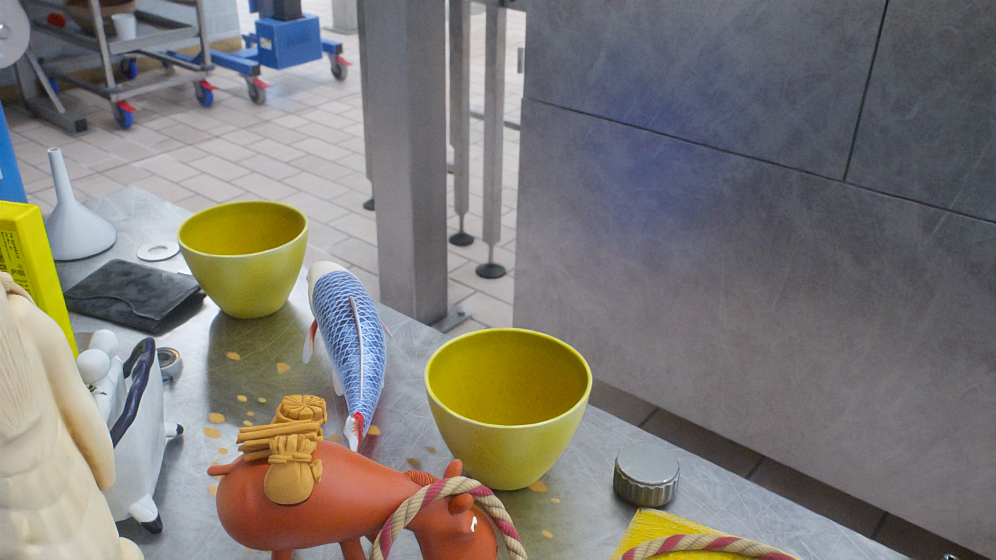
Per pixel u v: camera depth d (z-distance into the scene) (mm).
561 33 1540
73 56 3834
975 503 1384
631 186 1570
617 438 575
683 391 1677
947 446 1377
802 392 1508
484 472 506
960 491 1392
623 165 1564
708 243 1513
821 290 1412
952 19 1144
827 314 1421
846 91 1266
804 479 1790
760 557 477
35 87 3790
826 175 1333
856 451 1485
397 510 421
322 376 627
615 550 489
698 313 1584
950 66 1167
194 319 690
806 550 493
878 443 1452
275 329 680
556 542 494
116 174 3085
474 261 2580
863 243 1337
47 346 377
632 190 1572
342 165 3207
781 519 514
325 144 3389
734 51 1350
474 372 560
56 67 3768
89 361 462
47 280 506
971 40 1139
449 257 2599
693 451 1858
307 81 4100
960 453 1368
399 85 1900
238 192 2974
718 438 1897
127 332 671
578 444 569
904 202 1274
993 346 1272
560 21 1532
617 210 1611
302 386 616
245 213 722
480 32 5000
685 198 1508
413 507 420
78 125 3401
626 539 496
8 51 3286
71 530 393
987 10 1115
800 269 1421
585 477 541
